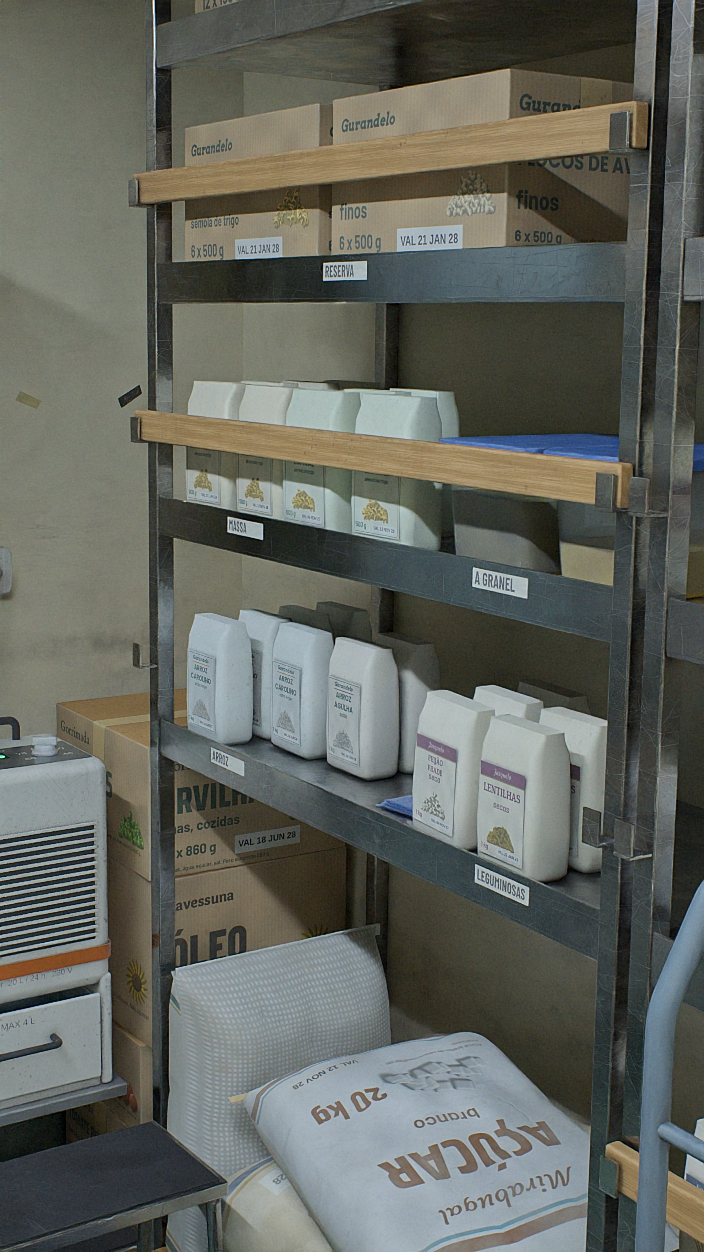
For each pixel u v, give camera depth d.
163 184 2.459
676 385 1.659
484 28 2.203
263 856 2.949
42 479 3.070
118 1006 2.989
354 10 2.065
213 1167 2.631
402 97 2.046
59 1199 2.278
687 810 2.296
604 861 1.807
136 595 3.210
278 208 2.303
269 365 3.176
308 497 2.292
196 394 2.579
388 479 2.151
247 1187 2.445
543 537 1.977
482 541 2.035
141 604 3.219
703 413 2.253
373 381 2.894
